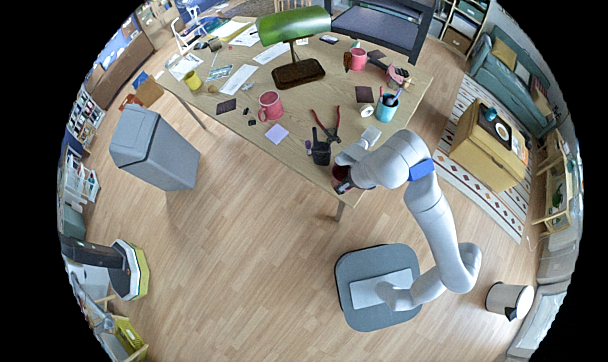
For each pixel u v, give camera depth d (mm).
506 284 1085
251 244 1401
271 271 1348
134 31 1486
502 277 1223
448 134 1578
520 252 1259
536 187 1412
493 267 1258
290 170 1535
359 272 1047
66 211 963
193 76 799
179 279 1335
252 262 1367
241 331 1231
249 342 1207
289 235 1410
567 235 751
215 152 1610
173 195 1525
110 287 1280
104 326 526
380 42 1049
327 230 1410
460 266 333
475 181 1455
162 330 1201
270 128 787
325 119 788
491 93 1746
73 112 942
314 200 1468
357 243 1379
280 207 1464
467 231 1357
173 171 1231
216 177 1547
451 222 324
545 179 1429
